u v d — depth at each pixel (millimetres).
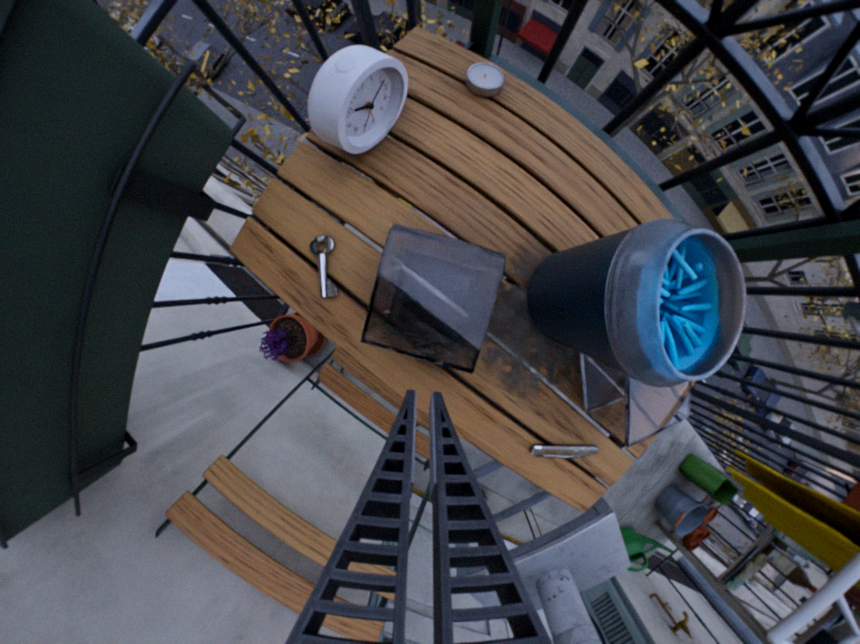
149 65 71
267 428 596
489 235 231
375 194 232
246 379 683
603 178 214
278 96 298
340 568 60
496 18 175
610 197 217
